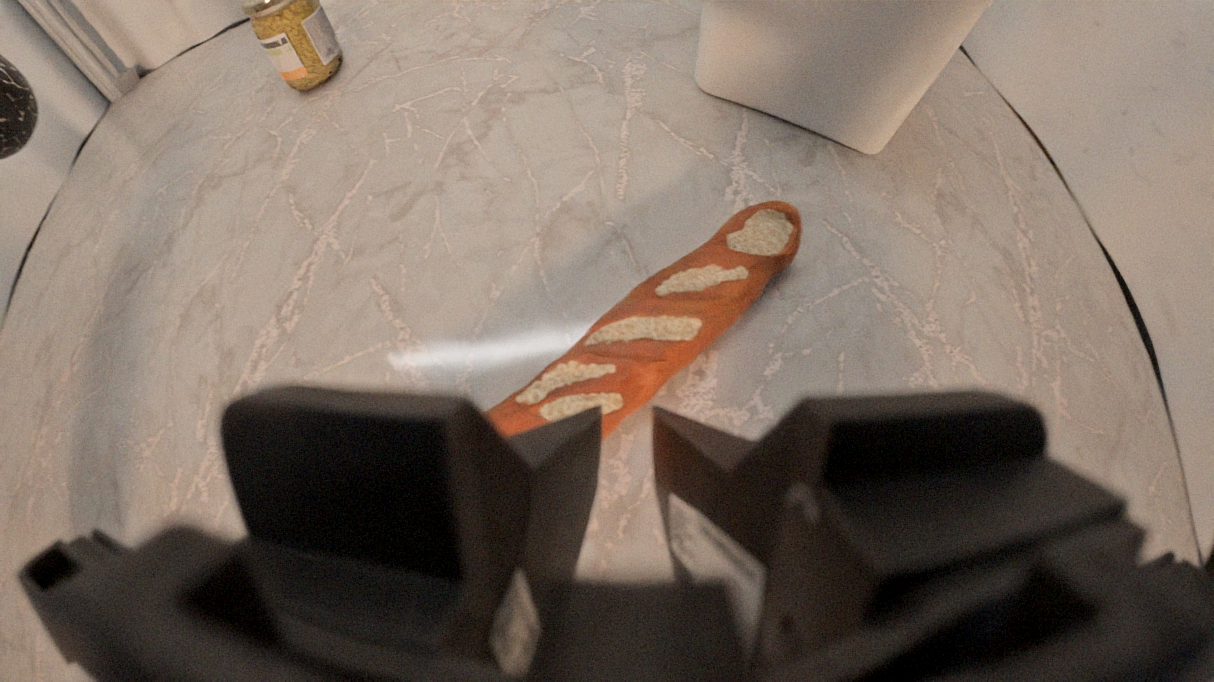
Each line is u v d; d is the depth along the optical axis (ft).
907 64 0.564
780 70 0.722
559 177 0.779
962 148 0.837
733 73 0.781
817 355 0.636
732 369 0.631
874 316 0.659
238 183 0.832
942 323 0.650
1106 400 0.564
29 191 0.828
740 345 0.646
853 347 0.639
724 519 0.169
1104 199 0.684
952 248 0.714
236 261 0.739
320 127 0.883
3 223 0.736
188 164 0.889
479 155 0.809
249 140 0.895
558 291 0.687
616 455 0.588
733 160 0.792
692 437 0.232
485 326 0.667
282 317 0.683
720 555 0.168
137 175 0.908
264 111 0.942
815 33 0.612
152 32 1.090
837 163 0.794
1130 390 0.565
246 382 0.636
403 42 1.013
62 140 0.973
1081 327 0.635
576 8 1.041
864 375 0.620
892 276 0.689
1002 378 0.604
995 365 0.614
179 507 0.542
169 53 1.223
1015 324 0.645
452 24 1.035
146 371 0.645
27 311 0.733
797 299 0.674
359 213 0.766
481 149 0.815
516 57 0.943
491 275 0.701
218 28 1.256
